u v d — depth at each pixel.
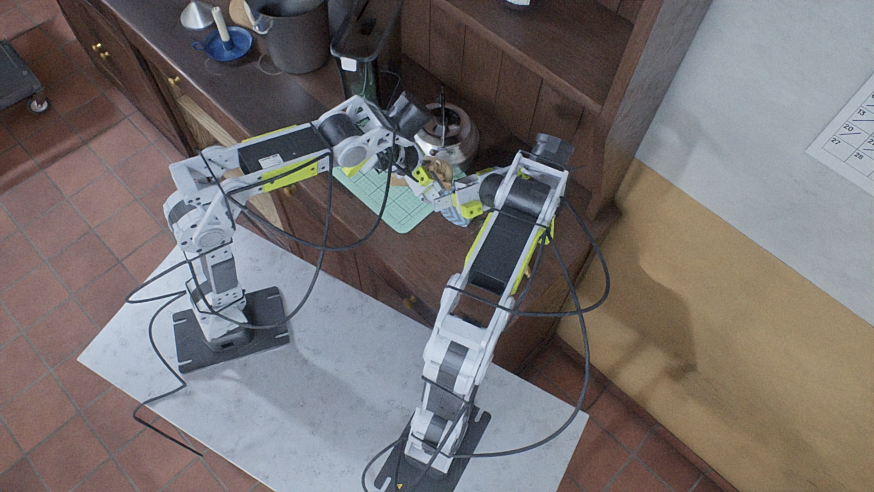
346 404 1.123
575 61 0.973
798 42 0.870
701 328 1.482
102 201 2.422
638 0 0.983
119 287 2.243
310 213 1.588
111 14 1.803
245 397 1.126
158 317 1.198
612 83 0.881
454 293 0.735
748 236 1.180
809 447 1.468
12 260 2.287
